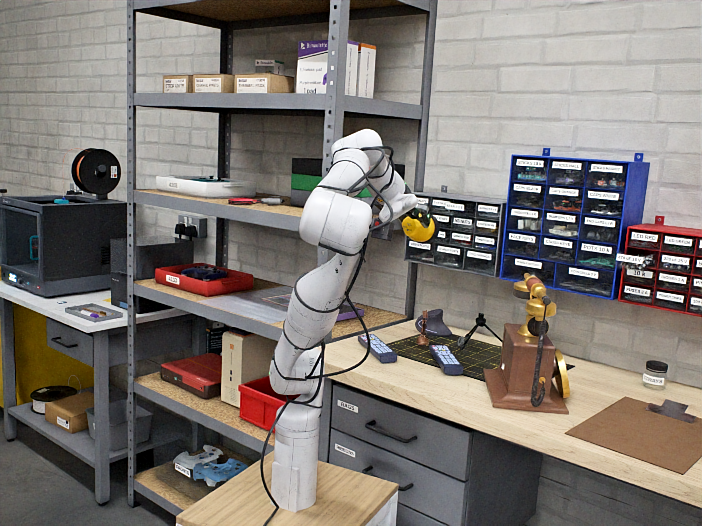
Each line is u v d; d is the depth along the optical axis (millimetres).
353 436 1808
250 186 2430
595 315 1877
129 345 2570
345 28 1789
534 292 1501
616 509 1898
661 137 1722
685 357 1740
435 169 2157
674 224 1724
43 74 3666
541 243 1806
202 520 1356
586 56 1819
